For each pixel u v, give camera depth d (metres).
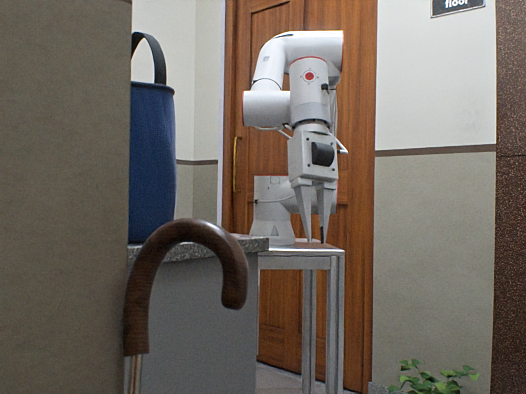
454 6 1.946
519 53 1.769
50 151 0.425
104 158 0.463
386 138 2.135
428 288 1.997
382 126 2.149
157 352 0.676
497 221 1.812
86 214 0.450
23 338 0.408
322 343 2.409
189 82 2.965
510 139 1.787
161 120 0.699
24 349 0.409
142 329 0.455
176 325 0.700
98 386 0.459
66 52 0.435
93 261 0.455
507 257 1.785
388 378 2.104
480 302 1.860
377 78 2.171
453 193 1.938
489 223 1.846
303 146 0.935
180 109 2.915
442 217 1.965
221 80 2.858
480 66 1.879
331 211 1.499
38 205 0.418
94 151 0.455
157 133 0.691
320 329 2.434
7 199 0.399
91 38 0.453
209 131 2.896
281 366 2.577
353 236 2.305
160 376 0.680
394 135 2.110
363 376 2.256
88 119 0.451
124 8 0.478
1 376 0.394
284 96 1.089
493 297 1.829
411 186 2.054
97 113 0.457
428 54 2.019
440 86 1.983
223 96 2.871
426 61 2.024
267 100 1.088
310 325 1.717
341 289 1.373
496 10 1.824
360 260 2.278
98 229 0.459
